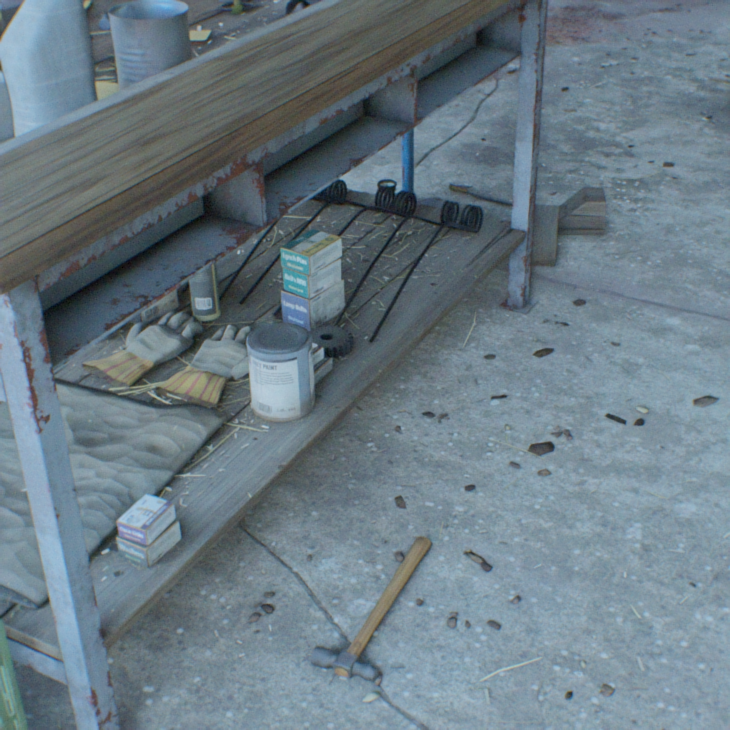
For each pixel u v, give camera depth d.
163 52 1.485
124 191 1.301
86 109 1.231
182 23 1.490
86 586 1.465
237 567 1.955
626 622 1.826
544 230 2.924
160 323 2.217
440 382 2.439
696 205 3.186
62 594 1.450
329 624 1.835
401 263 2.471
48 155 1.180
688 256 2.920
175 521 1.687
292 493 2.125
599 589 1.891
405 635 1.811
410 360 2.518
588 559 1.954
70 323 1.452
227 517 1.750
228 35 1.829
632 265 2.884
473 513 2.064
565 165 3.456
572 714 1.670
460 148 3.594
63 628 1.487
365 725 1.661
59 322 1.455
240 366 2.083
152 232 1.623
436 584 1.909
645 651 1.772
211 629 1.831
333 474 2.172
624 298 2.738
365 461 2.205
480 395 2.393
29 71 1.283
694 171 3.393
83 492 1.783
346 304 2.247
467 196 3.275
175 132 1.352
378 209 2.522
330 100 1.646
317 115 1.680
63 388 2.062
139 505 1.676
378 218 2.671
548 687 1.715
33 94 1.297
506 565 1.945
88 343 1.409
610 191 3.282
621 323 2.637
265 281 2.412
